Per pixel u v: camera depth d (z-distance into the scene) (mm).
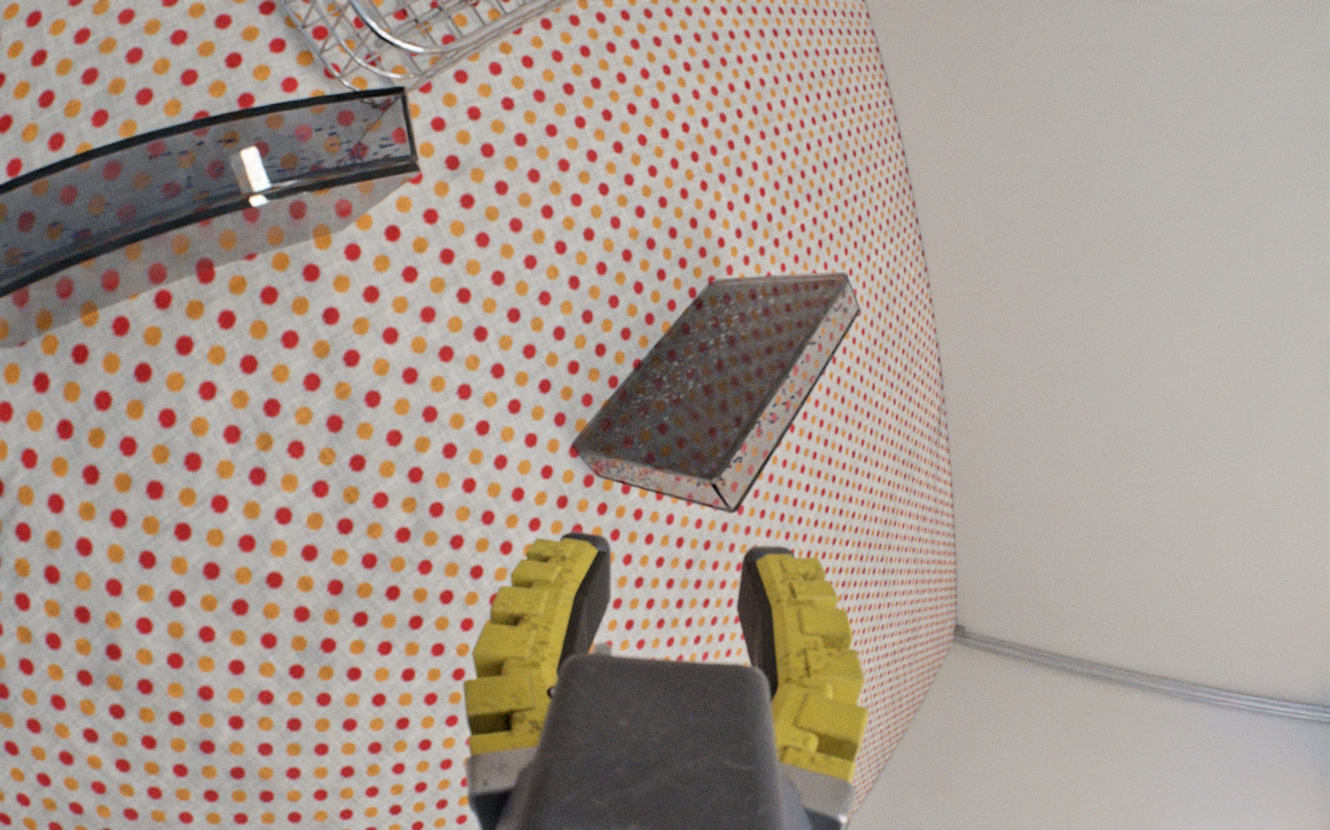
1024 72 485
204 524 186
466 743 290
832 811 73
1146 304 531
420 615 268
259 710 202
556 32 282
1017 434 735
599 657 59
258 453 204
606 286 337
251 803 192
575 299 322
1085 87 452
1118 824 593
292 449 215
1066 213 543
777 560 146
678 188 370
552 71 286
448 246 261
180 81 148
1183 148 417
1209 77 357
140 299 157
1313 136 307
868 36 549
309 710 221
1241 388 489
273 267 199
